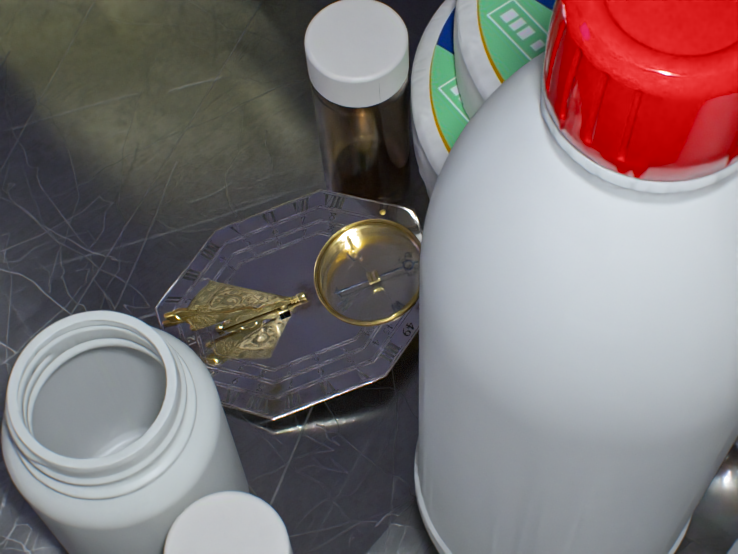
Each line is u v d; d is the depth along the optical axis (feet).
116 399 1.148
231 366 1.237
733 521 1.175
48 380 1.053
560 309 0.698
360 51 1.150
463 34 1.122
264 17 1.439
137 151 1.366
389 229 1.277
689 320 0.691
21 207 1.339
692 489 0.906
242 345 1.243
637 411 0.739
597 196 0.660
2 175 1.356
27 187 1.349
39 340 0.957
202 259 1.288
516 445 0.818
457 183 0.743
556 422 0.764
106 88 1.402
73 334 0.977
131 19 1.442
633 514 0.895
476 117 0.755
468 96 1.132
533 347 0.723
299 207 1.291
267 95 1.393
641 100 0.587
